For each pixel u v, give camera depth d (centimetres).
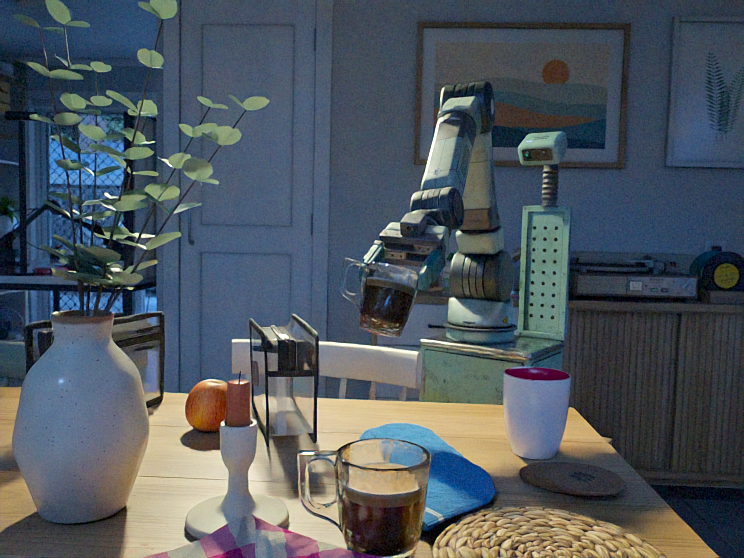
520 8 264.5
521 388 78.1
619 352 231.1
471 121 118.1
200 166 58.8
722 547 215.7
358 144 271.6
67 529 58.3
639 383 231.5
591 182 267.8
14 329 575.7
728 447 229.6
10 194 567.4
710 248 266.3
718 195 265.6
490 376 132.7
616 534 58.5
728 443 229.6
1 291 525.0
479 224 135.8
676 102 262.8
